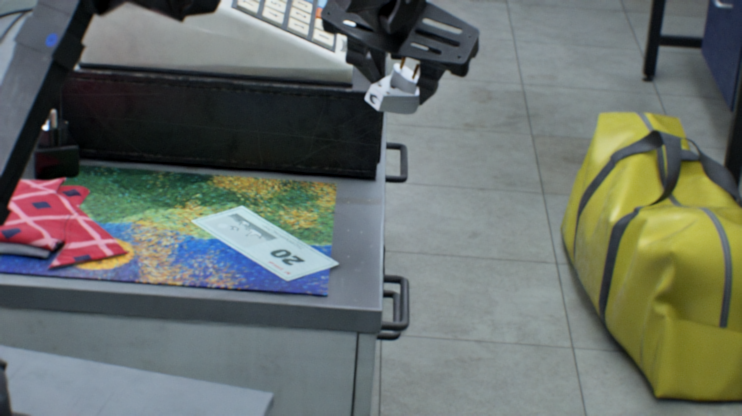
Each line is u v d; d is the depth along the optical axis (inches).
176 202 71.01
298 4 76.34
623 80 201.60
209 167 74.88
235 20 72.37
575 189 155.99
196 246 67.32
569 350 139.60
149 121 73.71
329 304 63.84
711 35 163.56
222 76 73.28
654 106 194.20
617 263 138.24
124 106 73.46
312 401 65.43
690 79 203.67
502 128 184.41
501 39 212.40
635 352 136.68
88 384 56.85
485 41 211.22
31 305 63.81
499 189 169.07
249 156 74.28
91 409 55.43
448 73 199.40
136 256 66.13
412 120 184.65
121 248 66.37
